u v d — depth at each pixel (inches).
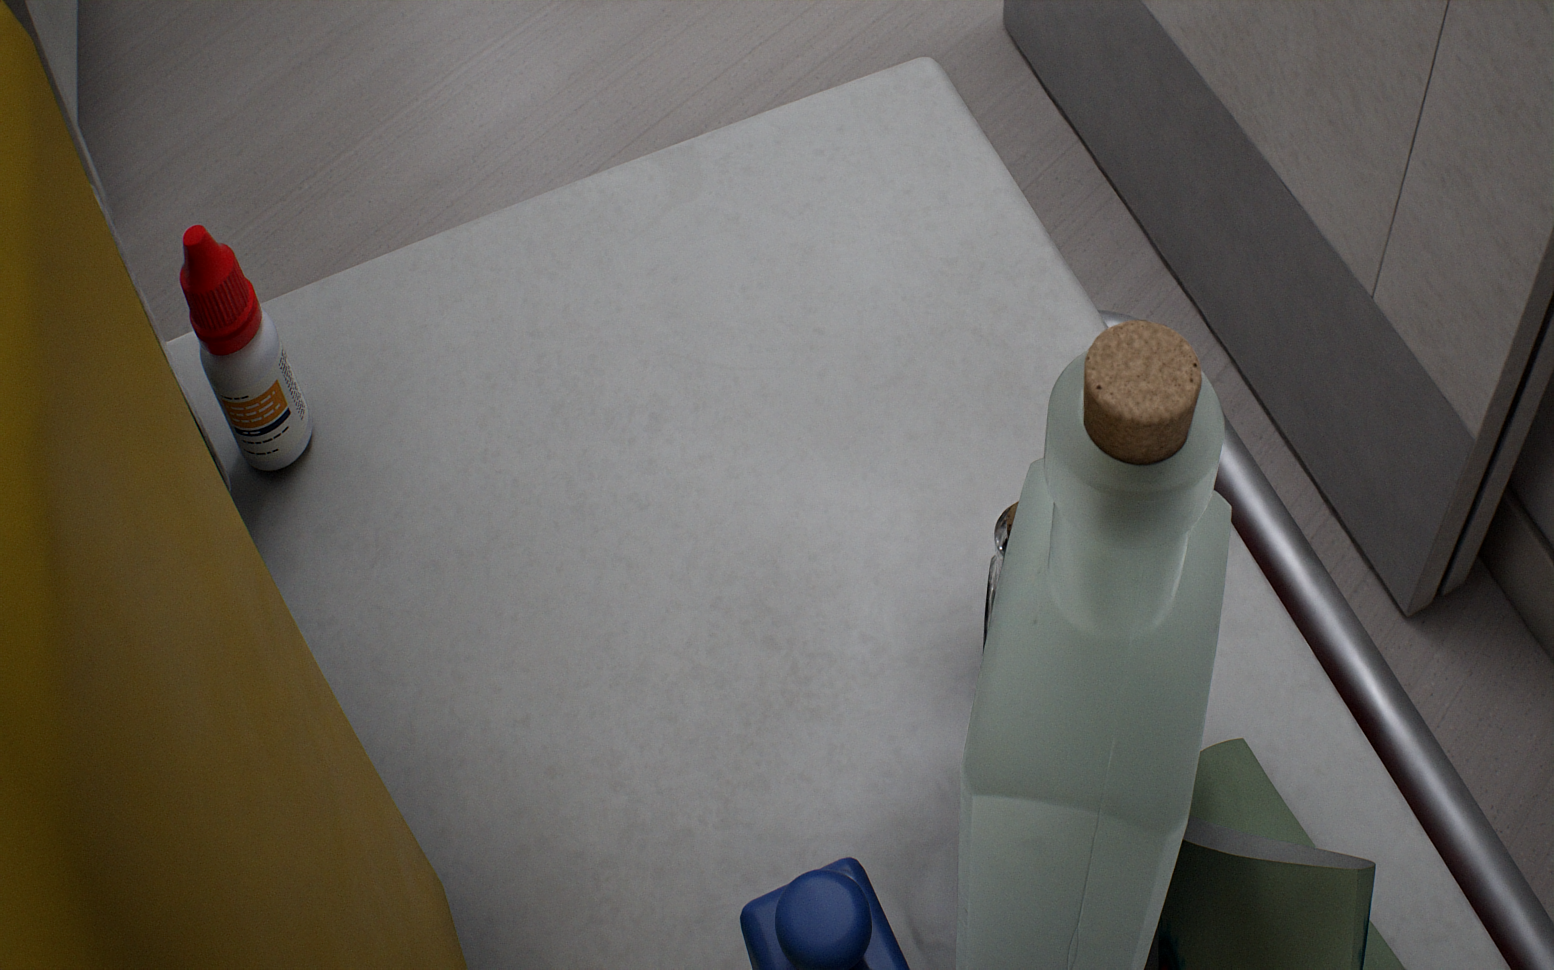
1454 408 54.15
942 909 14.33
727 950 13.94
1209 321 70.41
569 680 15.66
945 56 81.93
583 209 19.88
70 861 4.32
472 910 13.97
